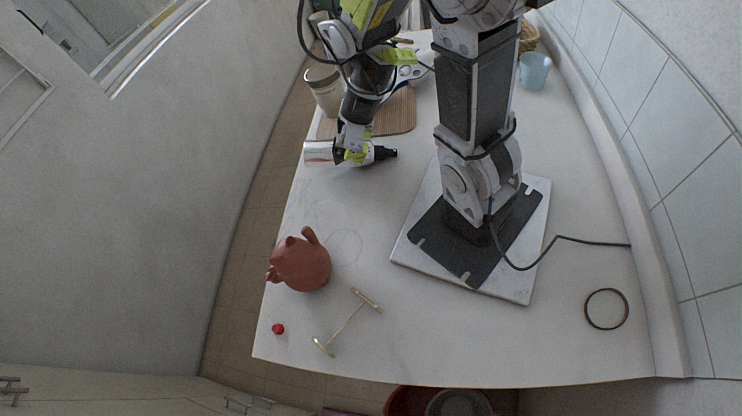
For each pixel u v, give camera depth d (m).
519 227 0.363
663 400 0.224
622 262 0.316
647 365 0.243
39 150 0.631
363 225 0.453
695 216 0.210
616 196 0.359
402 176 0.483
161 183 1.175
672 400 0.211
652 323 0.257
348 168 0.522
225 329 1.369
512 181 0.324
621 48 0.308
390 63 0.314
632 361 0.253
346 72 0.380
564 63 0.493
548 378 0.278
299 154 1.902
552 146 0.439
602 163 0.397
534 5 0.116
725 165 0.169
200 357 1.305
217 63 1.509
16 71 0.531
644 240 0.288
